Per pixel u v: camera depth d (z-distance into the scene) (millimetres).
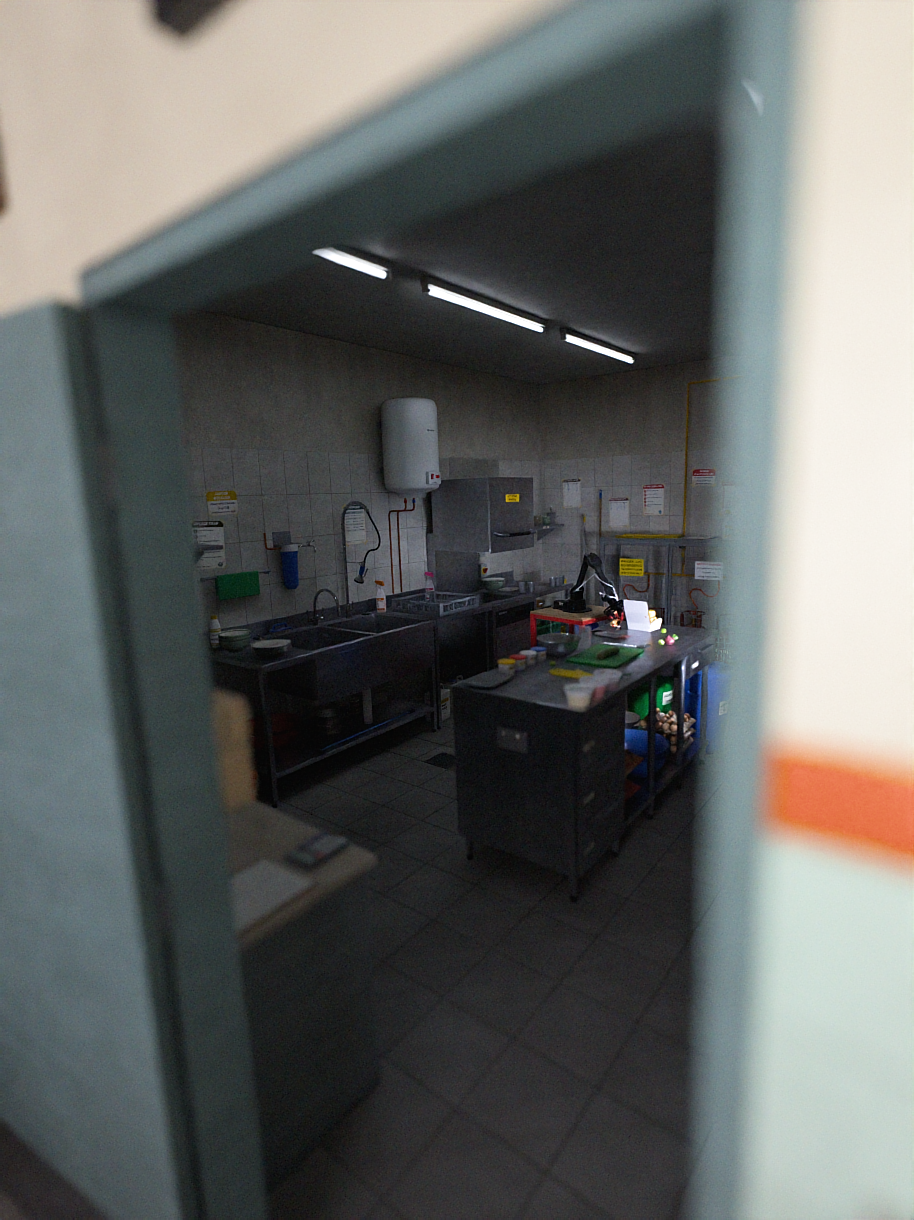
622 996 2239
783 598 431
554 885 2887
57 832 1174
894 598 392
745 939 483
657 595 5959
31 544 1050
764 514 428
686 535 6139
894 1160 441
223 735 1252
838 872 433
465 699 2932
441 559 5632
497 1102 1864
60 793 1144
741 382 424
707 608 5695
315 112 619
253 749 4075
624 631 3998
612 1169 1669
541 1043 2059
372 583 5129
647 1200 1593
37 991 1337
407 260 3141
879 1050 435
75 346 940
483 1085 1919
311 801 3775
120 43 800
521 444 6664
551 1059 1999
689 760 3812
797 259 394
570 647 3391
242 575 4104
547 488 6986
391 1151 1734
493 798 2923
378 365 4992
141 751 1088
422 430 4811
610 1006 2198
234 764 1277
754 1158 505
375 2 556
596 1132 1767
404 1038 2096
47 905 1246
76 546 986
